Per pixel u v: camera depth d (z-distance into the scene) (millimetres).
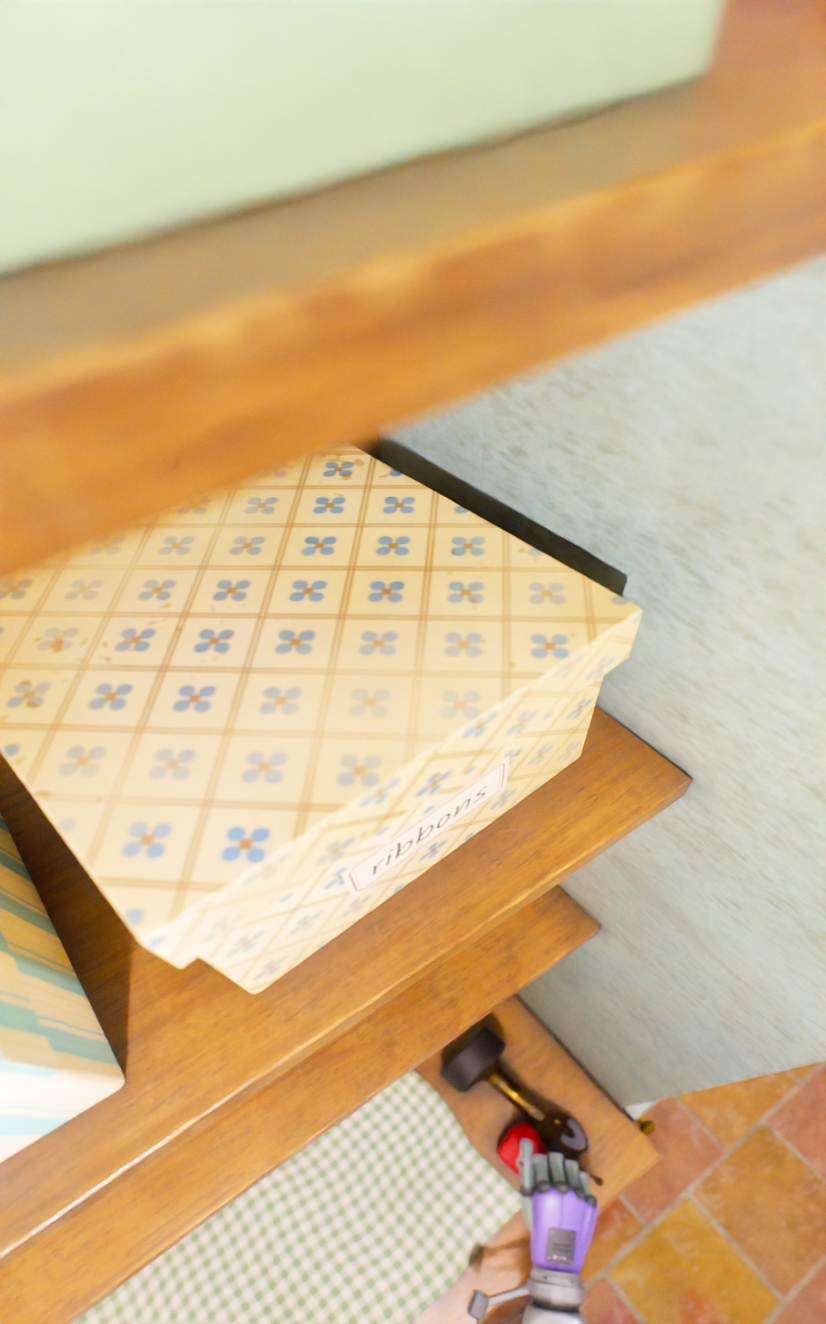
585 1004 865
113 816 243
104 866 232
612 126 102
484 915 345
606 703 413
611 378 269
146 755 258
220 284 74
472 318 86
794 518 243
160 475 77
